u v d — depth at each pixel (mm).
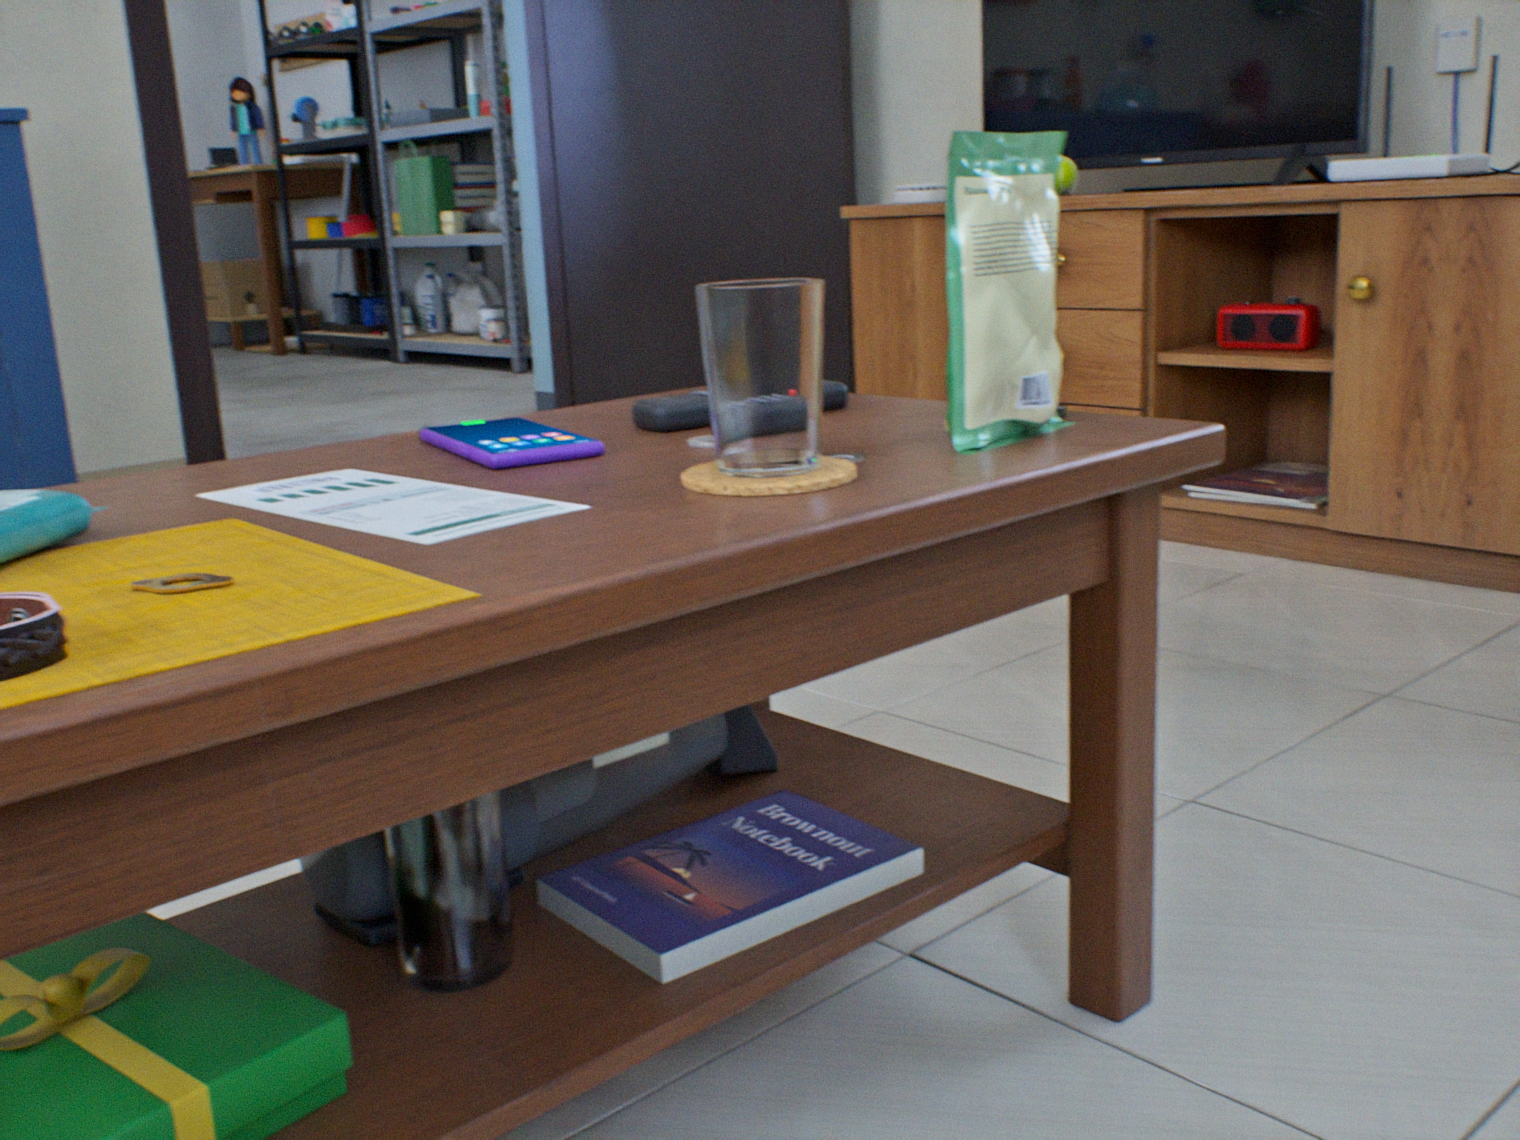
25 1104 694
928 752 1584
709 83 3315
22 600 579
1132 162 2534
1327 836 1334
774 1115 968
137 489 933
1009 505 834
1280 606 2055
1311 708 1657
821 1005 1097
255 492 894
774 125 3200
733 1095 992
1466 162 2069
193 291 3202
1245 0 2331
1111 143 2556
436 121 5729
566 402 3979
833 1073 1011
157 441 3195
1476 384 2014
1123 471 904
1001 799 1098
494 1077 776
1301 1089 967
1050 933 1186
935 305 2686
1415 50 2385
